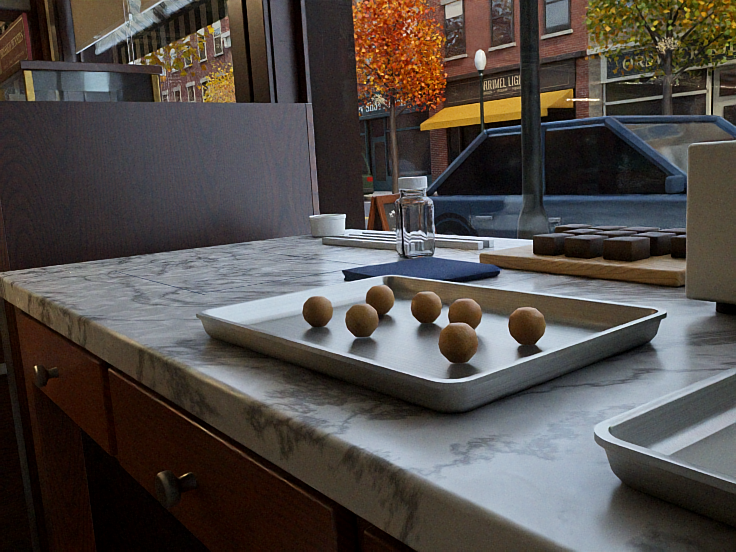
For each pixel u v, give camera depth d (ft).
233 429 1.589
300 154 5.909
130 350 2.126
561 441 1.176
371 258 3.689
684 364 1.556
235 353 1.887
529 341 1.730
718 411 1.193
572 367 1.520
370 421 1.322
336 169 7.243
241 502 1.777
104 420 2.746
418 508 1.070
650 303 2.199
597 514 0.931
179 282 3.242
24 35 7.347
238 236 5.630
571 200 17.118
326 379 1.604
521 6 14.032
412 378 1.335
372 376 1.458
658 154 15.421
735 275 1.913
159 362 1.929
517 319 1.726
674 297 2.267
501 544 0.933
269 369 1.713
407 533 1.102
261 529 1.703
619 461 0.978
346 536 1.441
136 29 19.693
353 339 1.923
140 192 5.117
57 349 3.241
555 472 1.062
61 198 4.792
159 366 1.934
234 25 7.083
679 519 0.906
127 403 2.460
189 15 17.203
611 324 1.861
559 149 17.540
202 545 5.694
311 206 6.024
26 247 4.687
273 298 2.264
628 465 0.967
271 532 1.660
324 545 1.460
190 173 5.336
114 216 5.020
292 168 5.875
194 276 3.410
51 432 4.062
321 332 2.029
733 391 1.226
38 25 13.112
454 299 2.311
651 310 1.778
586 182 17.047
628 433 1.050
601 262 2.706
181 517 2.170
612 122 16.211
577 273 2.760
